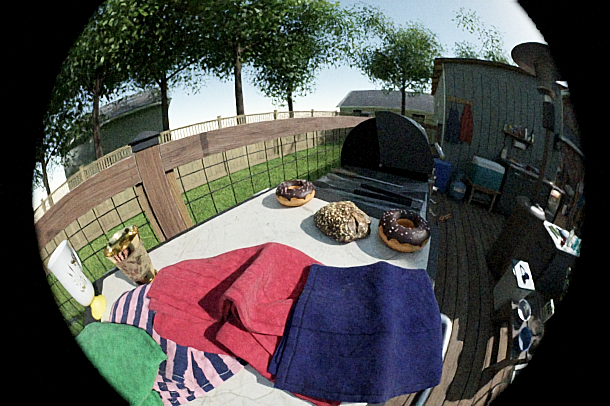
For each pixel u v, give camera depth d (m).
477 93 1.411
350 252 0.253
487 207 1.662
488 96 1.259
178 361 0.054
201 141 0.454
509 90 0.827
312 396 0.060
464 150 2.007
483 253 0.972
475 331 0.385
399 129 0.622
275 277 0.179
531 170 0.821
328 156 6.334
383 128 0.670
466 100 1.627
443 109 2.210
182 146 0.404
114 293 0.095
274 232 0.311
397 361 0.075
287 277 0.190
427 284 0.142
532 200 0.401
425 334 0.092
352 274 0.181
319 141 8.465
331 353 0.098
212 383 0.055
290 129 0.763
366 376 0.066
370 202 0.496
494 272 0.690
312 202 0.412
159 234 0.388
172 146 0.376
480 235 1.210
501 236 0.732
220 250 0.260
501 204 1.326
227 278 0.167
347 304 0.142
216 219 0.353
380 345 0.088
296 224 0.332
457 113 1.839
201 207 3.026
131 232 0.152
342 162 0.911
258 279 0.142
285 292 0.172
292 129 0.774
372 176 0.698
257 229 0.320
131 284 0.135
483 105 1.414
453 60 1.400
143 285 0.123
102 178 0.187
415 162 0.626
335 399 0.053
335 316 0.130
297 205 0.390
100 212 1.611
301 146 7.476
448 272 0.972
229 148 0.547
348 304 0.141
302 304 0.144
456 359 0.294
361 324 0.116
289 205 0.389
